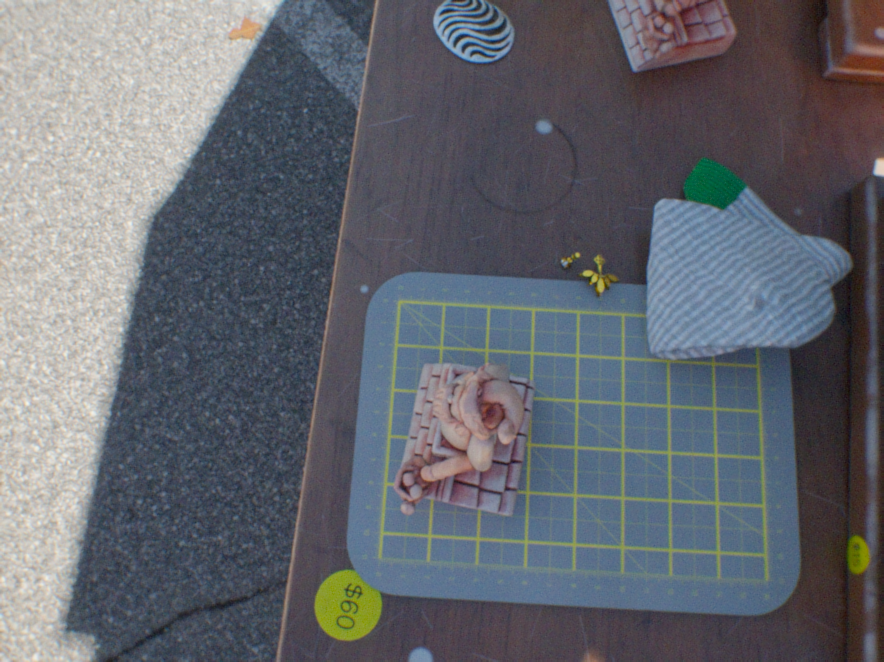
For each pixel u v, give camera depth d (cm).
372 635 33.8
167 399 120.9
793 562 34.4
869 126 40.4
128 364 122.3
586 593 34.0
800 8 42.3
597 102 40.7
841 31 38.7
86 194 130.0
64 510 116.4
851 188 39.5
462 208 39.1
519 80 41.1
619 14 41.4
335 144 132.4
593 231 38.8
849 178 39.6
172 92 135.1
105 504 116.7
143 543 115.2
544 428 35.9
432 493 33.0
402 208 39.1
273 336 123.6
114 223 128.6
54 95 134.9
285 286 125.8
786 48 41.7
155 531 115.7
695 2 39.9
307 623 34.0
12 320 124.2
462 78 41.1
